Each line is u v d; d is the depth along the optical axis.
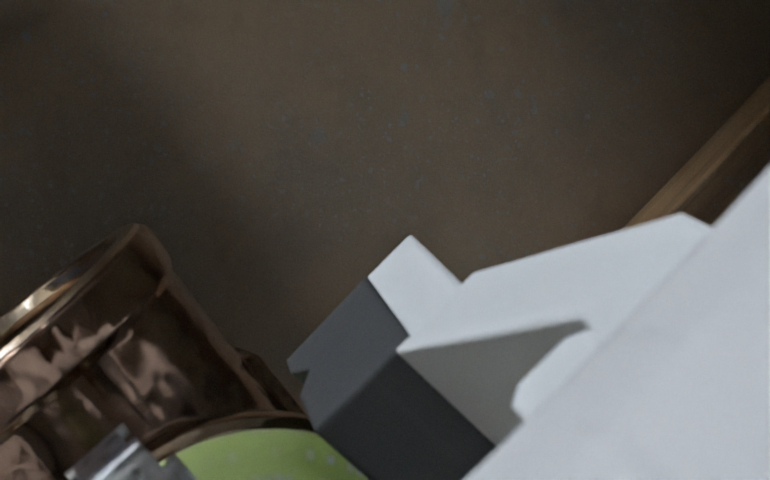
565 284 0.059
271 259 0.152
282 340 0.153
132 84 0.145
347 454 0.073
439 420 0.074
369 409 0.072
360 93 0.158
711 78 0.185
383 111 0.159
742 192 0.175
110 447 0.067
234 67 0.150
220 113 0.150
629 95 0.177
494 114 0.167
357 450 0.073
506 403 0.068
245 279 0.151
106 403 0.082
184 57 0.147
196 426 0.083
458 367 0.068
